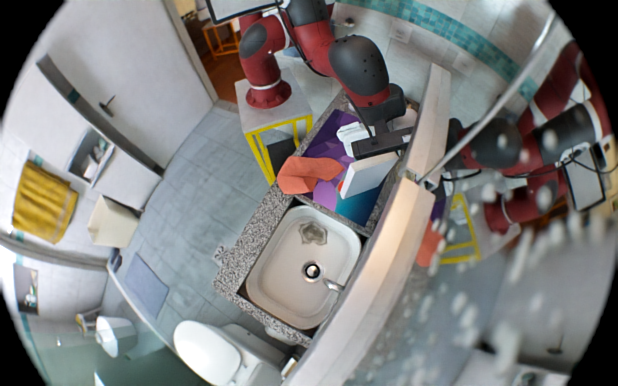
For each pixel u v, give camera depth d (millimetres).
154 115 1251
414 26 445
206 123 1820
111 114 839
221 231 1457
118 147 983
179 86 1329
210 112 1871
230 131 1759
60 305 569
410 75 666
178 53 1091
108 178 993
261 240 579
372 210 594
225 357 783
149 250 1415
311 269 696
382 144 311
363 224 582
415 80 673
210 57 2331
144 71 913
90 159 872
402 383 52
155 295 1281
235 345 847
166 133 1482
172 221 1495
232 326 1156
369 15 498
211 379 729
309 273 692
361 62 238
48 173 474
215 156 1676
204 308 1267
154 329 1179
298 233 743
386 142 307
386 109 318
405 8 392
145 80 973
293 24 280
